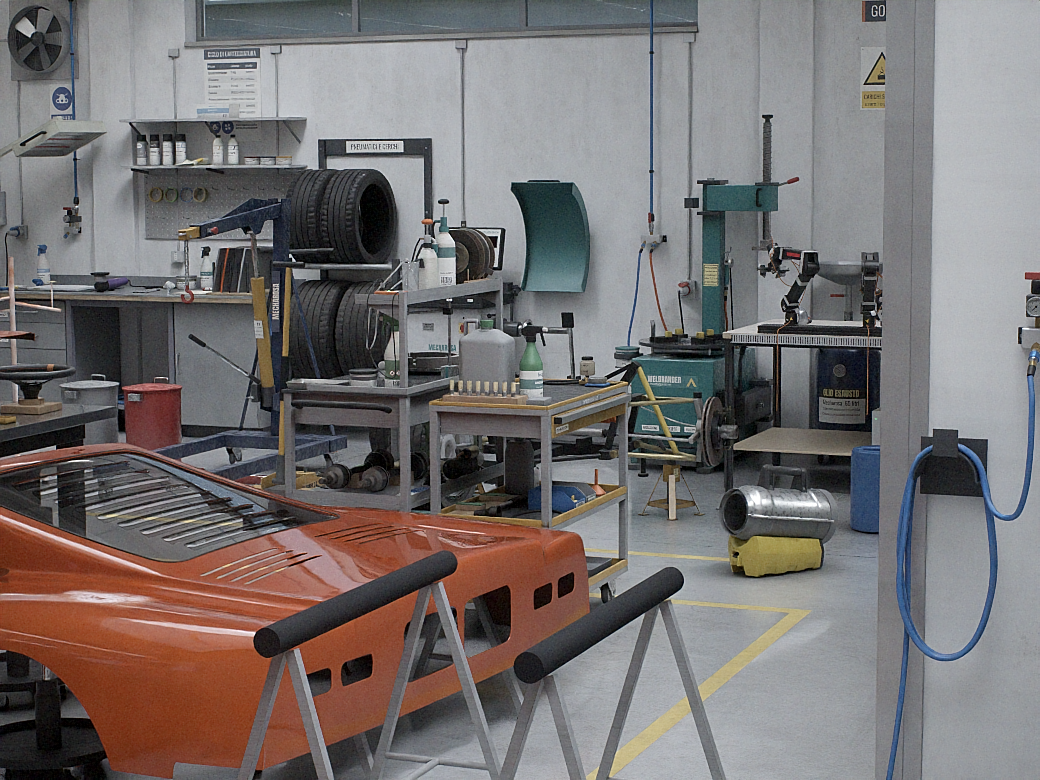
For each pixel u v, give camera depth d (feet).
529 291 41.306
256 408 41.303
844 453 34.147
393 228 41.942
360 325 40.432
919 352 16.025
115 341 44.575
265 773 19.051
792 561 27.933
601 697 21.687
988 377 15.884
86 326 43.528
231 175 43.516
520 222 41.213
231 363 36.551
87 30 44.521
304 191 40.796
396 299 23.860
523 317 41.418
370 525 21.929
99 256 44.813
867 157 38.435
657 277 40.256
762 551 27.651
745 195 38.365
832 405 37.775
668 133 39.843
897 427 16.157
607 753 16.874
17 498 21.417
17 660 21.603
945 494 16.056
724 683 22.229
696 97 39.551
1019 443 15.851
